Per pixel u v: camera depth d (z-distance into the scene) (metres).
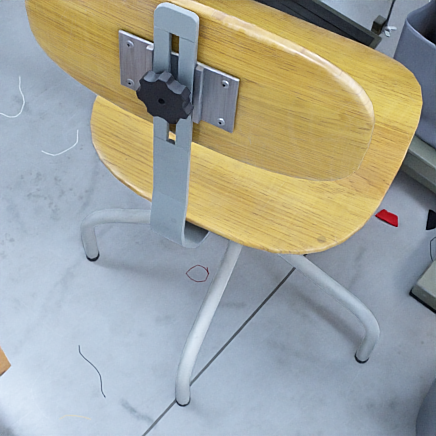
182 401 1.340
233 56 0.684
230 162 1.039
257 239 0.979
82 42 0.770
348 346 1.422
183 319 1.440
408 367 1.405
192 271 1.485
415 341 1.428
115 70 0.775
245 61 0.682
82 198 1.554
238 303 1.457
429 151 1.383
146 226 1.528
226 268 1.299
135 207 1.547
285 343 1.422
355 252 1.510
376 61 1.127
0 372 0.866
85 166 1.589
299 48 0.657
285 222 0.992
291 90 0.685
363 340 1.346
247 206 1.005
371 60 1.128
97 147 1.033
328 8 1.617
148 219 1.347
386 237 1.527
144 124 1.058
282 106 0.703
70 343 1.414
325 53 1.130
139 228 1.526
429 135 1.370
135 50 0.729
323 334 1.432
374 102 1.083
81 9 0.734
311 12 1.617
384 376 1.396
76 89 1.680
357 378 1.394
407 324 1.443
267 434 1.344
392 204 1.562
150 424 1.349
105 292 1.462
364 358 1.386
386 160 1.033
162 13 0.666
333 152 0.725
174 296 1.461
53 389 1.373
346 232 0.979
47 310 1.443
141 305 1.451
